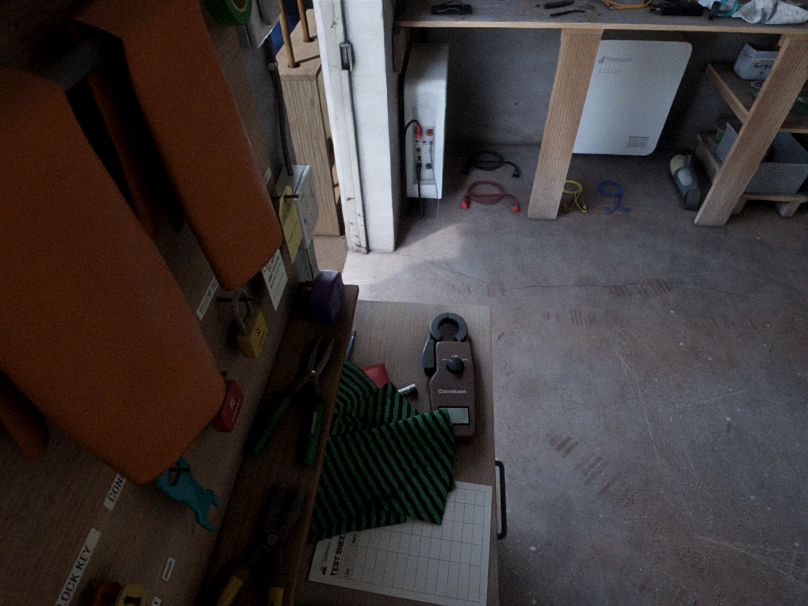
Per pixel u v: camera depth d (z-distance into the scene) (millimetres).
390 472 652
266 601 447
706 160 2667
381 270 2225
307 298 688
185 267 410
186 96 278
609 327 1968
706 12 1823
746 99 2187
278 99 651
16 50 237
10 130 174
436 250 2304
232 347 512
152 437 249
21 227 177
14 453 249
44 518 271
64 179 197
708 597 1322
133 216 241
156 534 385
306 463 536
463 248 2309
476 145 2919
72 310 195
